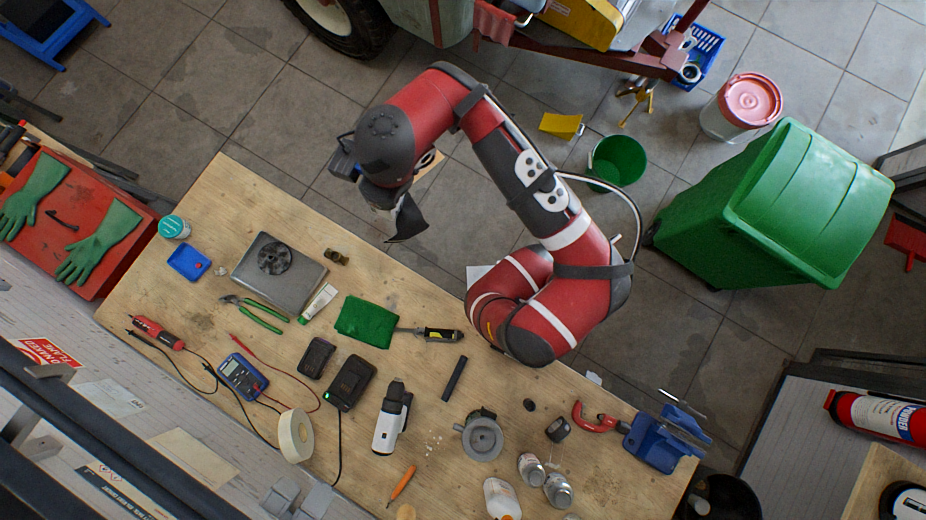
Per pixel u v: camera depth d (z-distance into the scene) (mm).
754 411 2066
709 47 2448
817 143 1480
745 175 1500
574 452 1206
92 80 2438
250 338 1274
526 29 1877
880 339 2126
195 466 948
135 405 1026
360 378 1203
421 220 981
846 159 1485
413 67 2437
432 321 1279
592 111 2377
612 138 2107
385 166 533
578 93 2398
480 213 2269
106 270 1355
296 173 2320
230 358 1230
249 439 1183
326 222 1341
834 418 1571
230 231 1338
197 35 2489
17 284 1227
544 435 1215
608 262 622
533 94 2399
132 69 2450
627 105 2382
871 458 1197
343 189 2301
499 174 594
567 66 2431
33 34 2258
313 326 1279
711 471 1783
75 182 1412
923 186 2000
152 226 1408
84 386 981
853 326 2140
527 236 2243
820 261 1421
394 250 2235
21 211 1377
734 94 2132
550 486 1127
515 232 2248
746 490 1763
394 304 1290
